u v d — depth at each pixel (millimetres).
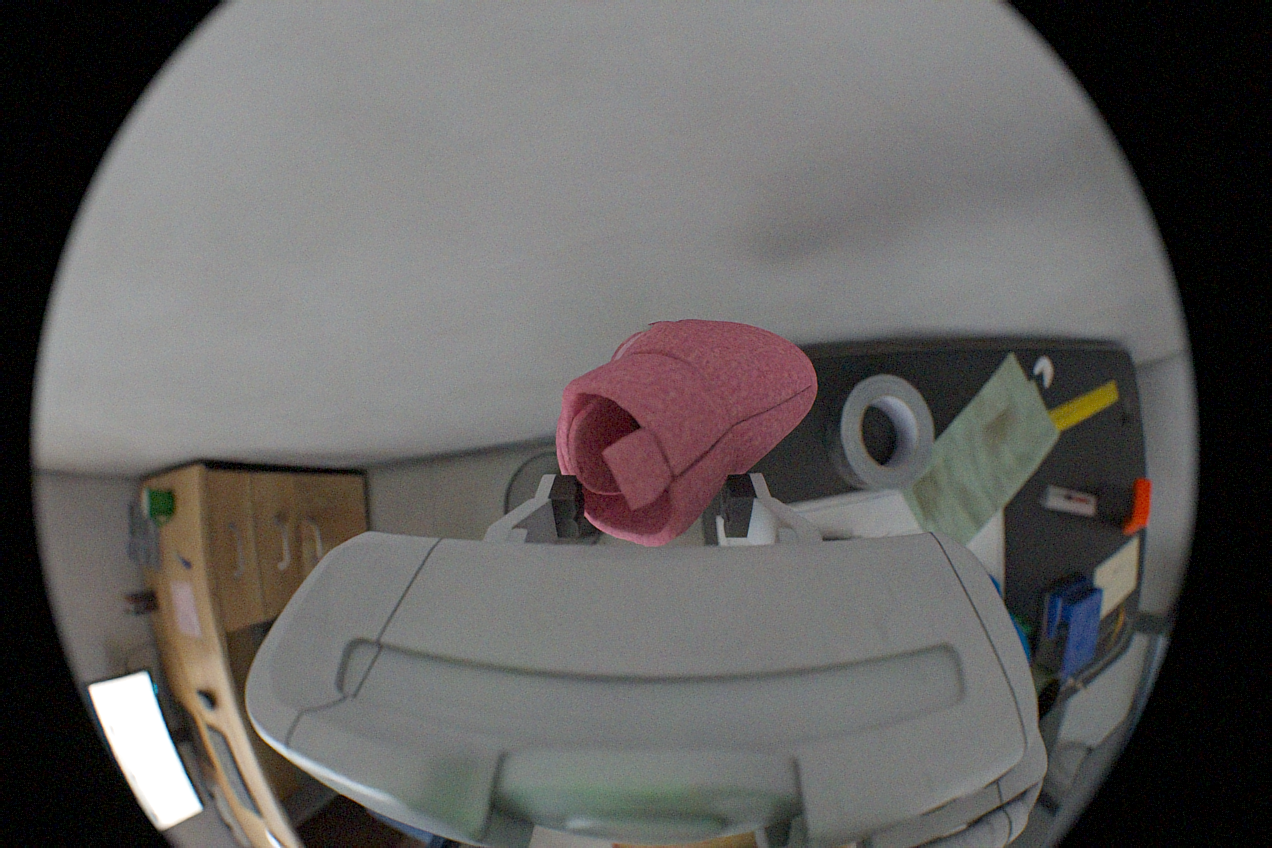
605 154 155
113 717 325
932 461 407
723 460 132
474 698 71
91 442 313
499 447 1185
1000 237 187
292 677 62
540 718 67
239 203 116
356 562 99
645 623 83
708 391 129
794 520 119
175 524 658
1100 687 542
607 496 170
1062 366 369
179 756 527
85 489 501
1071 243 158
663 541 132
